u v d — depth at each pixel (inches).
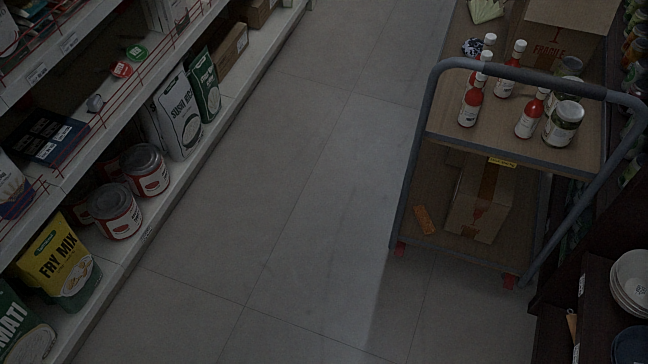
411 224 73.80
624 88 69.13
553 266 72.58
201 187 85.56
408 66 104.62
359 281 75.84
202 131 83.90
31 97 63.60
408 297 74.46
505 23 67.34
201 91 80.69
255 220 81.87
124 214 69.34
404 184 61.09
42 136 61.62
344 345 70.10
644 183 48.19
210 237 79.86
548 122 53.47
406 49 107.82
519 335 71.36
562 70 56.03
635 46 69.00
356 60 105.45
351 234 80.63
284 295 74.31
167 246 78.78
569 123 51.85
